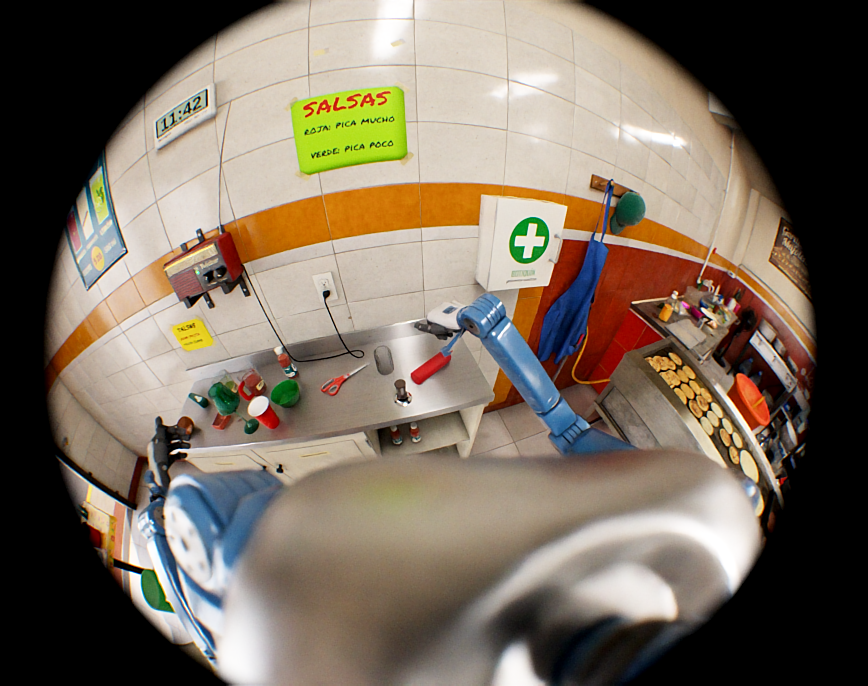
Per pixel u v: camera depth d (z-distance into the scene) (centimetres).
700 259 123.0
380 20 18.3
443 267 84.8
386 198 62.7
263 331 80.8
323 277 74.0
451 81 38.9
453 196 66.9
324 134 43.6
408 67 33.7
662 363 85.0
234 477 14.3
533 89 41.2
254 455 69.3
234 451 64.8
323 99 35.7
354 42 23.4
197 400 69.8
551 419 51.9
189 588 6.2
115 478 63.7
